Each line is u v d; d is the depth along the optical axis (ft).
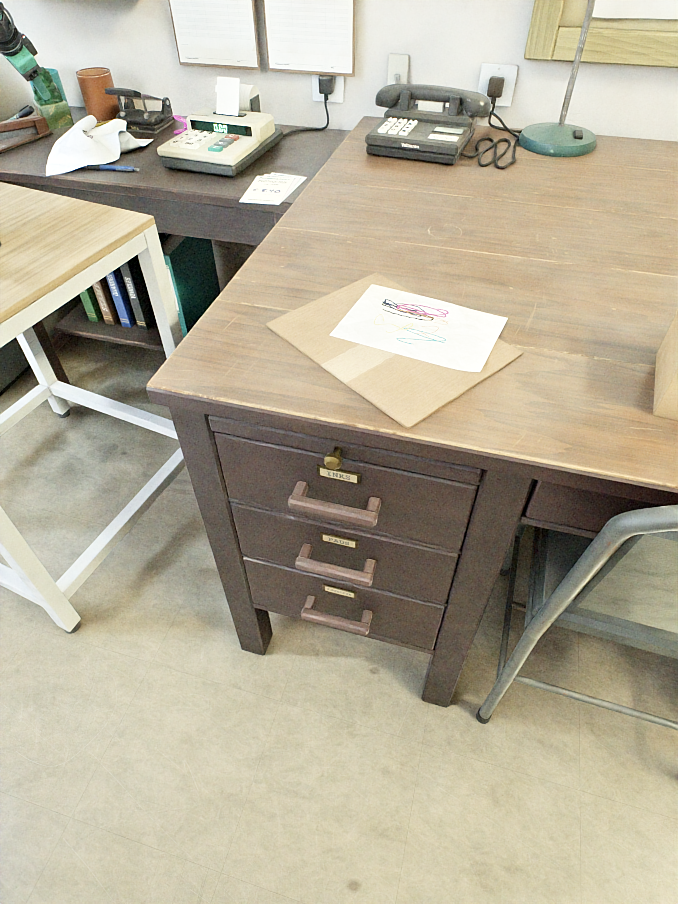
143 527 4.937
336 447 2.263
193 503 5.119
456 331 2.524
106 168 4.233
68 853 3.313
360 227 3.274
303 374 2.338
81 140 4.195
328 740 3.732
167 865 3.271
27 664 4.097
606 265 2.952
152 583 4.552
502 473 2.135
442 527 2.468
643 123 4.316
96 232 3.511
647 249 3.071
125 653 4.150
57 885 3.210
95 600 4.450
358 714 3.844
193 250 5.425
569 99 3.985
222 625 4.298
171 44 4.840
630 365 2.368
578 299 2.725
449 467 2.172
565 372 2.338
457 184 3.702
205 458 2.594
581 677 4.010
